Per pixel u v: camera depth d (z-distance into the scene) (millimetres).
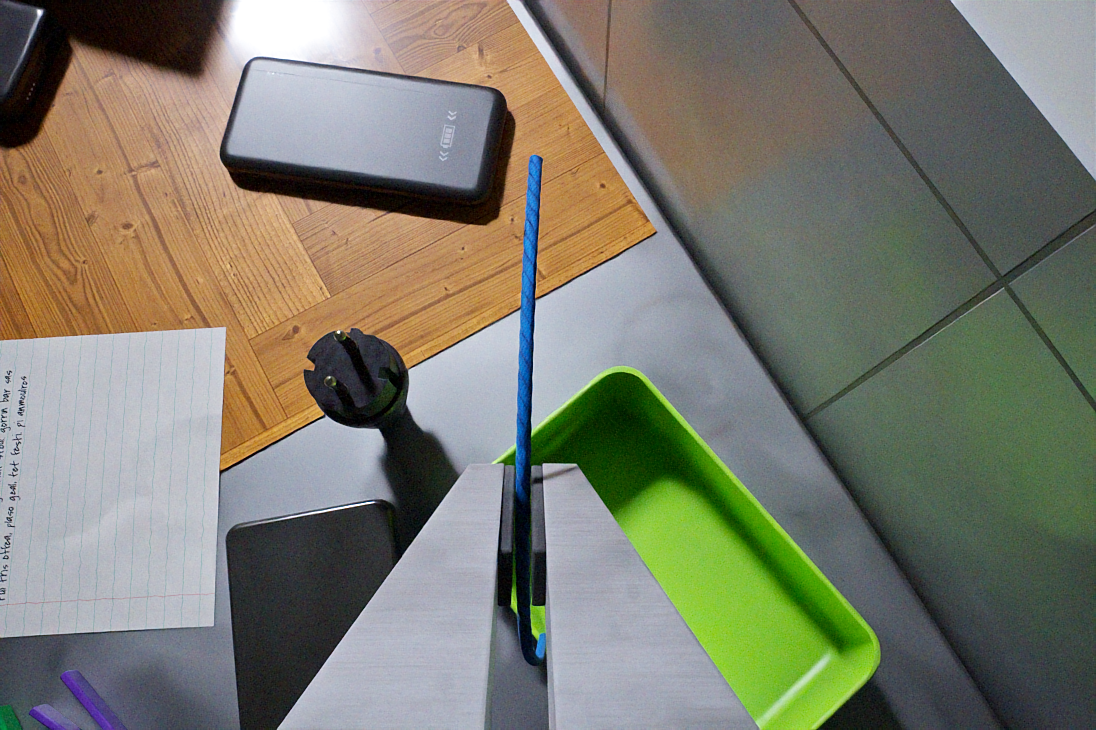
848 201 281
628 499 411
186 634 399
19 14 461
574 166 458
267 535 395
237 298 440
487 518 127
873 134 249
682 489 412
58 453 420
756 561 403
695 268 444
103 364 431
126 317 438
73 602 403
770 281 375
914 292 273
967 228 232
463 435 422
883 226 270
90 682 394
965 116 210
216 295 440
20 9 462
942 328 269
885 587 403
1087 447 233
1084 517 251
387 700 85
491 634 98
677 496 411
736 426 423
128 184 456
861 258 293
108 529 410
